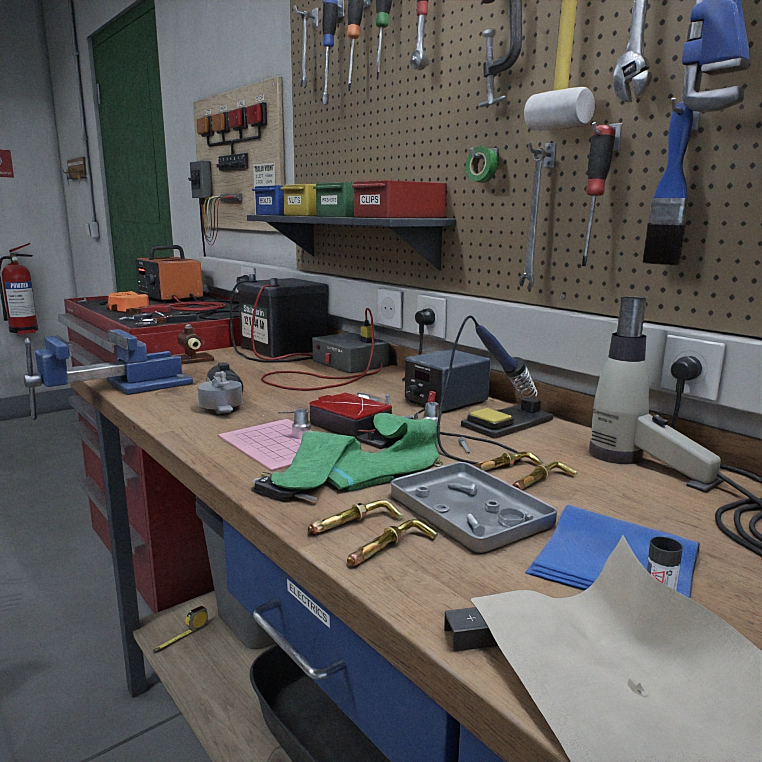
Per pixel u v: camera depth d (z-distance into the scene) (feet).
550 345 3.654
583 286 3.499
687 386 3.028
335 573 2.118
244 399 4.041
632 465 3.051
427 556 2.228
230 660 4.975
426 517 2.464
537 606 1.835
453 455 3.152
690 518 2.526
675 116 2.853
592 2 3.196
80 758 4.837
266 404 3.942
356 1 4.393
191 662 4.948
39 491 9.369
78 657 5.923
